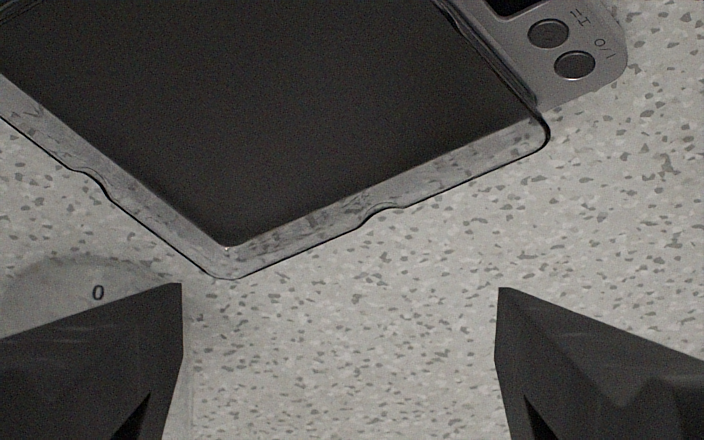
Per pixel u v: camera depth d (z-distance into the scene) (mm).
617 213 427
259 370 491
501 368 194
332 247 439
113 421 162
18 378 129
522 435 182
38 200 421
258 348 481
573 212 427
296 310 464
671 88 386
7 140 401
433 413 513
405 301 461
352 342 478
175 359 193
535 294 458
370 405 509
